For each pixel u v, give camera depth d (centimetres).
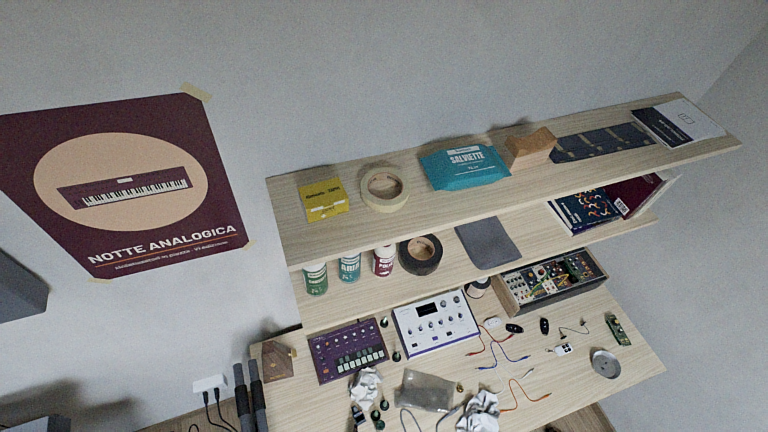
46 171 70.2
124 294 105.4
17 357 110.9
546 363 154.1
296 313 152.1
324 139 87.1
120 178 76.6
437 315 157.3
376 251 106.2
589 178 97.5
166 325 125.3
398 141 96.0
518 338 159.1
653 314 168.3
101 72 60.7
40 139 65.4
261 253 112.7
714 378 149.8
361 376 139.6
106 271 95.8
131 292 105.8
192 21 59.5
